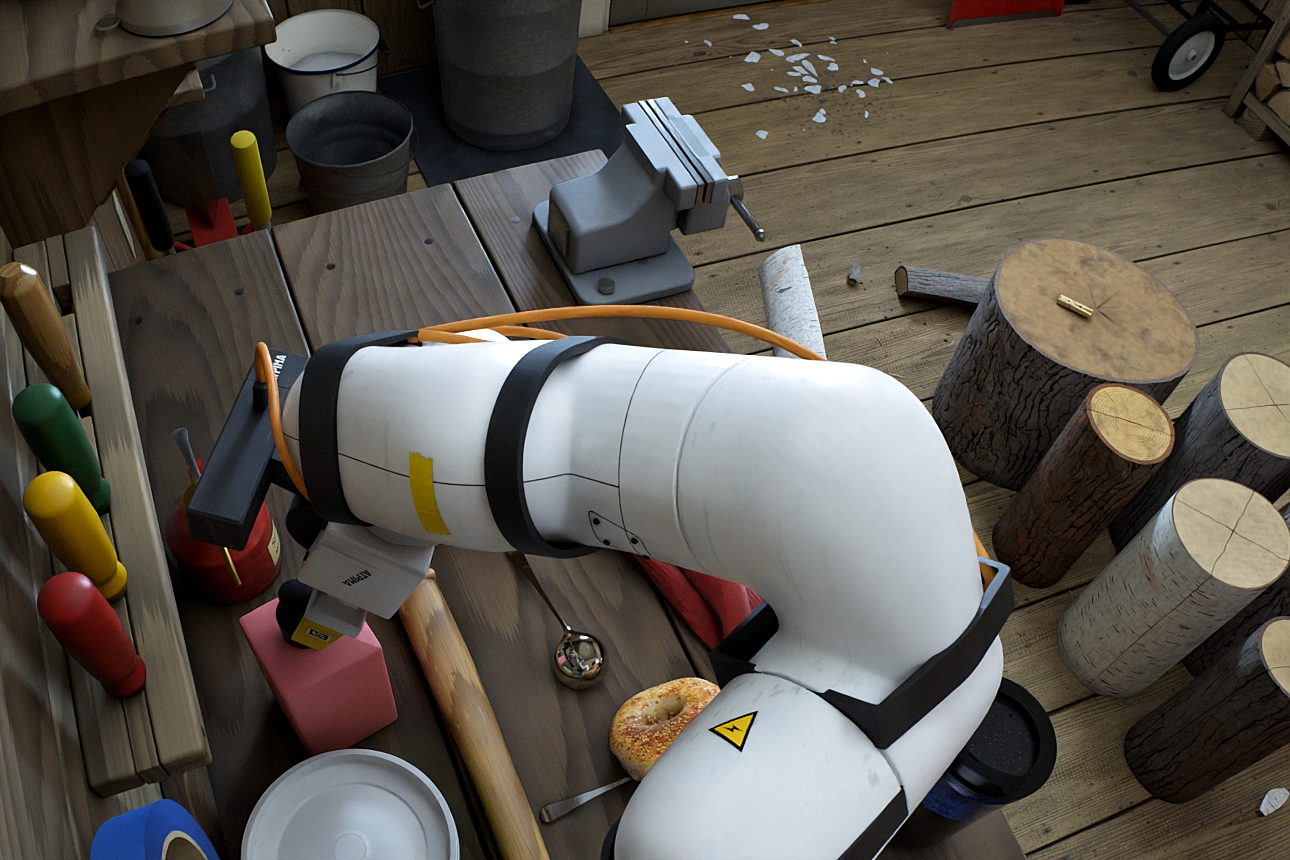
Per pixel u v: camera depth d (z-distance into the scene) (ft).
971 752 2.063
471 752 2.521
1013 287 5.773
